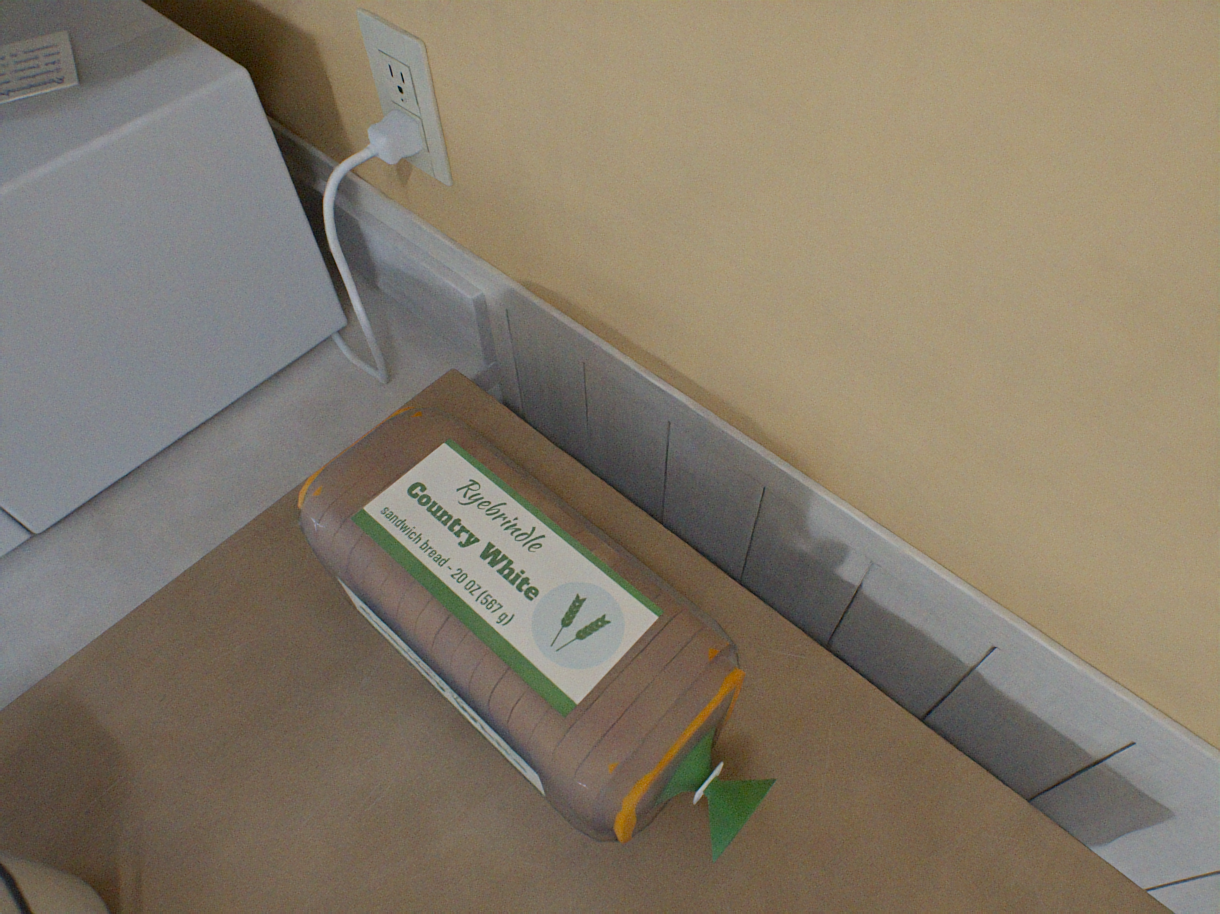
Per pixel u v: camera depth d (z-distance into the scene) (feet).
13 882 1.181
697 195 1.501
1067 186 1.032
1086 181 1.012
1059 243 1.086
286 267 2.281
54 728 1.705
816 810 1.598
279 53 2.293
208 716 1.716
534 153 1.765
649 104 1.439
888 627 1.962
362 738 1.686
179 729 1.701
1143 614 1.401
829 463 1.743
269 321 2.341
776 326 1.581
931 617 1.810
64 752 1.677
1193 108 0.887
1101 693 1.570
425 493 1.534
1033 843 1.561
